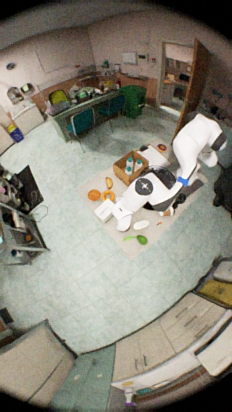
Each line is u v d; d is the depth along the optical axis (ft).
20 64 3.836
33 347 1.863
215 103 3.350
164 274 4.135
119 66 6.171
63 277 4.708
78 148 7.369
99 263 4.758
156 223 2.623
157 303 3.686
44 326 3.334
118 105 5.801
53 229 5.609
